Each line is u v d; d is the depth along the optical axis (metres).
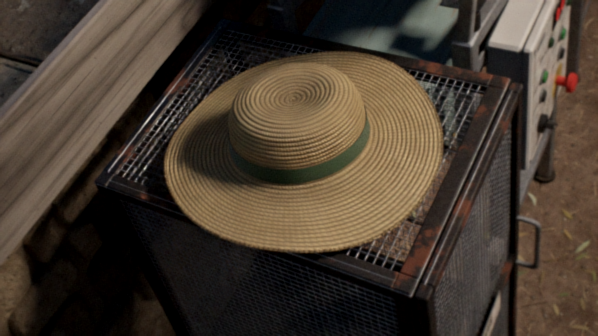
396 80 1.280
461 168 1.148
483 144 1.175
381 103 1.256
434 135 1.198
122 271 1.671
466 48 1.310
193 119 1.324
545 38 1.449
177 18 1.371
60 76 1.158
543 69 1.491
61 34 1.543
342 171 1.160
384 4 1.518
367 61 1.321
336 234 1.101
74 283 1.578
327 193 1.146
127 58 1.280
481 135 1.181
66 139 1.198
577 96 2.517
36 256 1.444
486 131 1.190
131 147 1.319
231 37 1.486
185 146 1.269
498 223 1.368
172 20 1.360
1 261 1.138
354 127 1.147
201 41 1.737
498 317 1.700
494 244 1.373
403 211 1.116
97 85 1.232
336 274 1.092
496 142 1.173
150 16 1.306
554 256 2.161
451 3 1.326
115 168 1.294
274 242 1.096
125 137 1.583
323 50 1.383
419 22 1.464
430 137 1.196
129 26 1.266
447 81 1.284
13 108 1.096
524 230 2.235
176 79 1.410
